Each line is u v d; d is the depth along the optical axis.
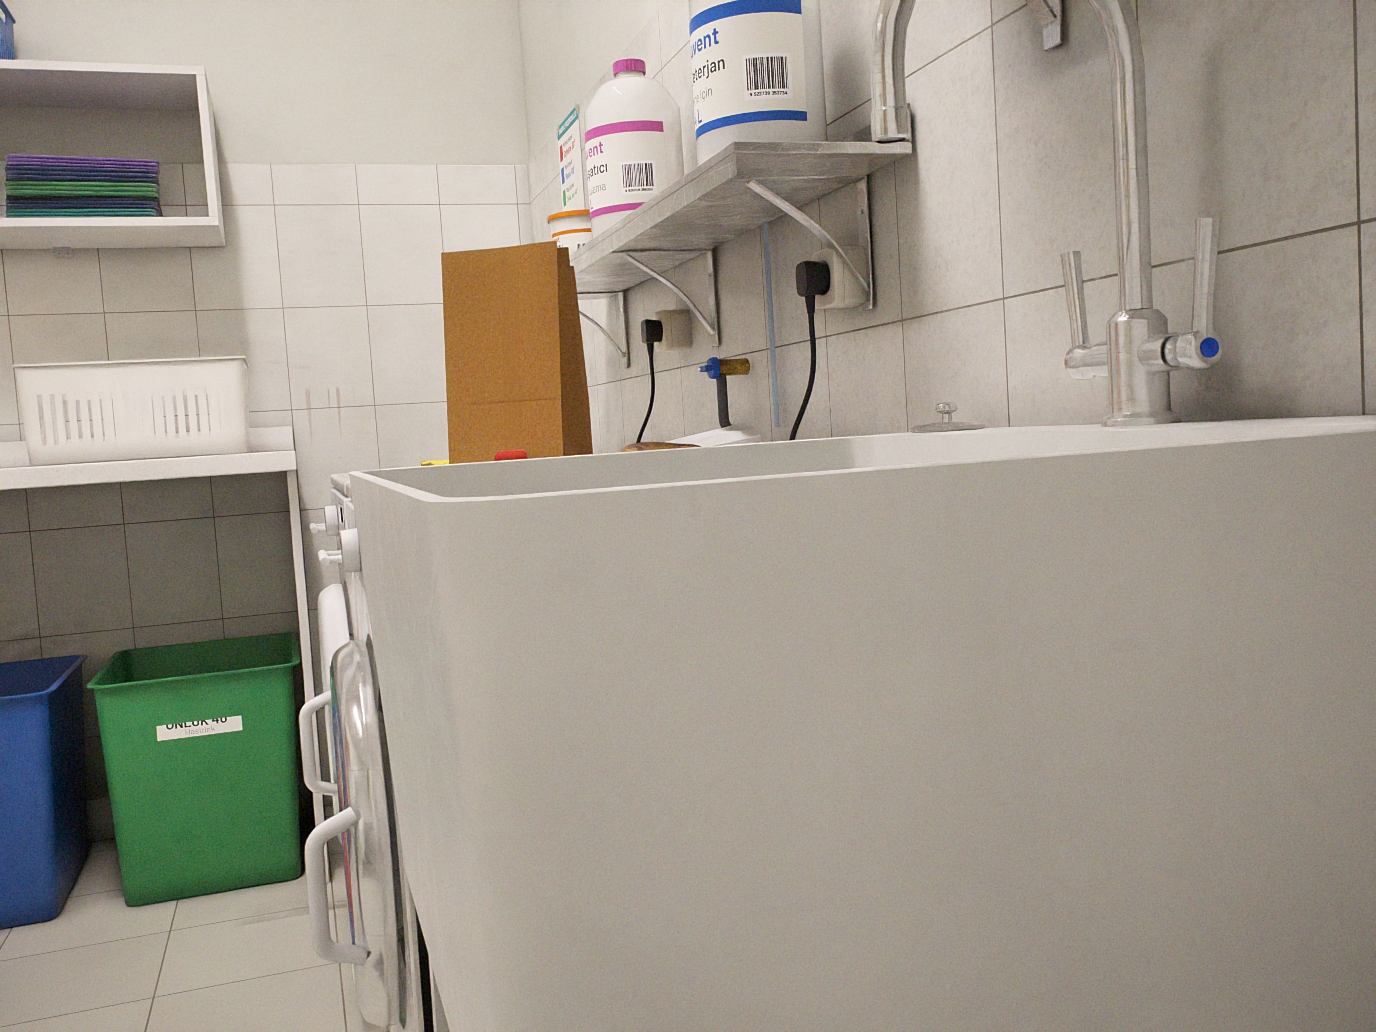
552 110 2.916
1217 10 0.878
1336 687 0.556
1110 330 0.894
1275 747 0.549
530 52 3.096
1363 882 0.572
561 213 2.179
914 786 0.495
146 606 2.979
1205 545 0.527
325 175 3.063
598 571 0.446
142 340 2.953
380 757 1.314
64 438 2.461
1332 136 0.793
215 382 2.537
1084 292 1.044
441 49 3.143
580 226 2.175
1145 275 0.885
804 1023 0.490
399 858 1.266
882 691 0.486
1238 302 0.880
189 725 2.512
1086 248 1.037
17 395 2.879
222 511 3.022
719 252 1.884
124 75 2.666
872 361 1.426
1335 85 0.788
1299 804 0.556
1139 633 0.521
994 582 0.497
